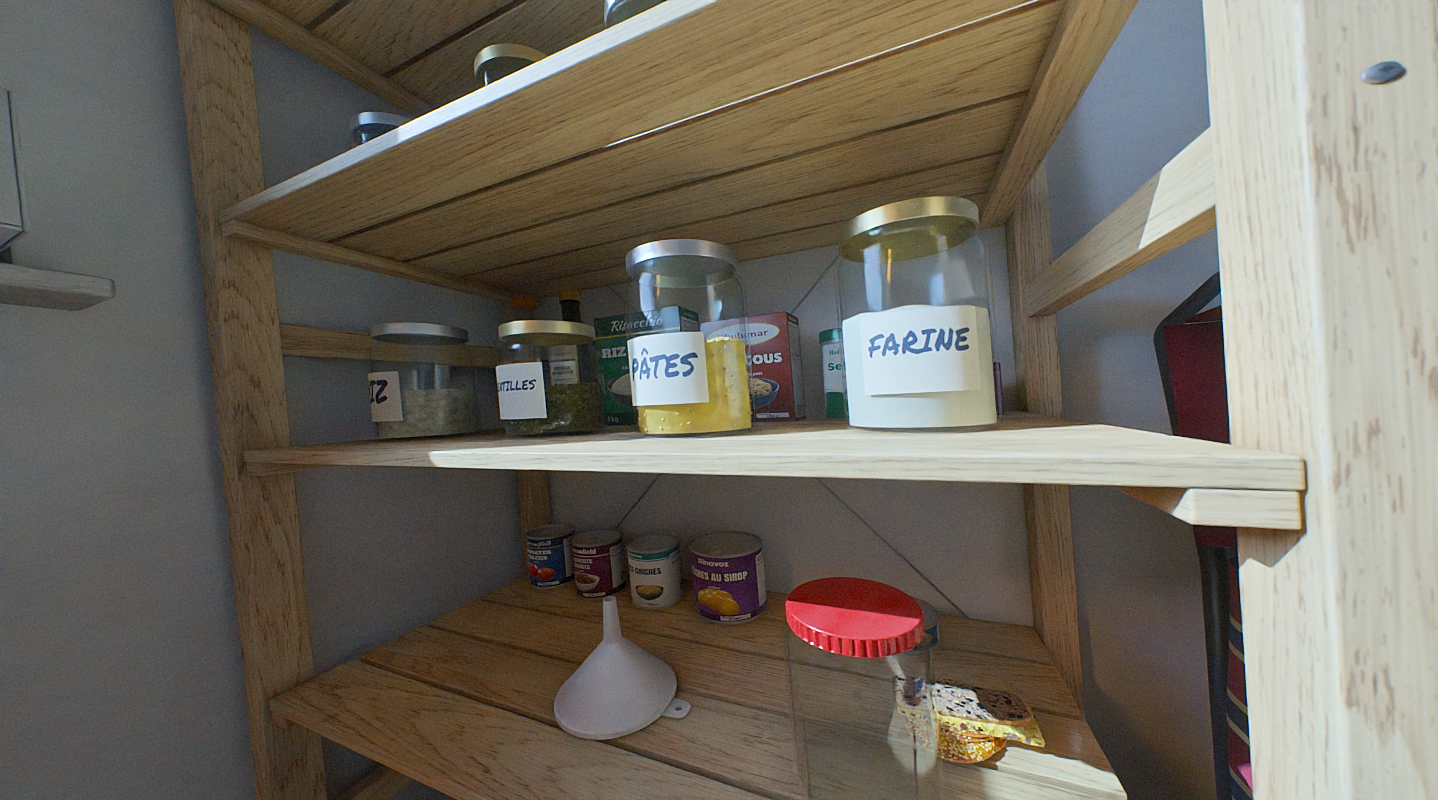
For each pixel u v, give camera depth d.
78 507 0.372
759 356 0.507
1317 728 0.146
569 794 0.311
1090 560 0.486
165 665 0.409
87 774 0.367
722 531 0.633
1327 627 0.140
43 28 0.373
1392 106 0.128
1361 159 0.131
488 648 0.508
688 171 0.369
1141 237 0.238
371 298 0.592
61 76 0.380
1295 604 0.151
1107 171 0.464
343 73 0.526
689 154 0.344
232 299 0.431
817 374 0.595
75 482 0.372
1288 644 0.155
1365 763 0.136
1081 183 0.473
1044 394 0.456
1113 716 0.485
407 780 0.550
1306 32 0.134
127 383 0.400
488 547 0.727
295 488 0.465
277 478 0.452
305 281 0.527
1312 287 0.137
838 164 0.369
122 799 0.382
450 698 0.422
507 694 0.424
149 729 0.398
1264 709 0.169
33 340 0.358
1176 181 0.206
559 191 0.393
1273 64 0.144
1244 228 0.161
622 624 0.549
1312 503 0.142
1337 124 0.132
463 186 0.376
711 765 0.330
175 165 0.437
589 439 0.362
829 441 0.257
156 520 0.410
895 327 0.274
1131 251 0.249
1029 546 0.497
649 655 0.429
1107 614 0.482
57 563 0.361
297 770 0.451
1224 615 0.360
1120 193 0.460
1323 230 0.134
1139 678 0.474
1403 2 0.126
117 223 0.402
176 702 0.413
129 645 0.391
